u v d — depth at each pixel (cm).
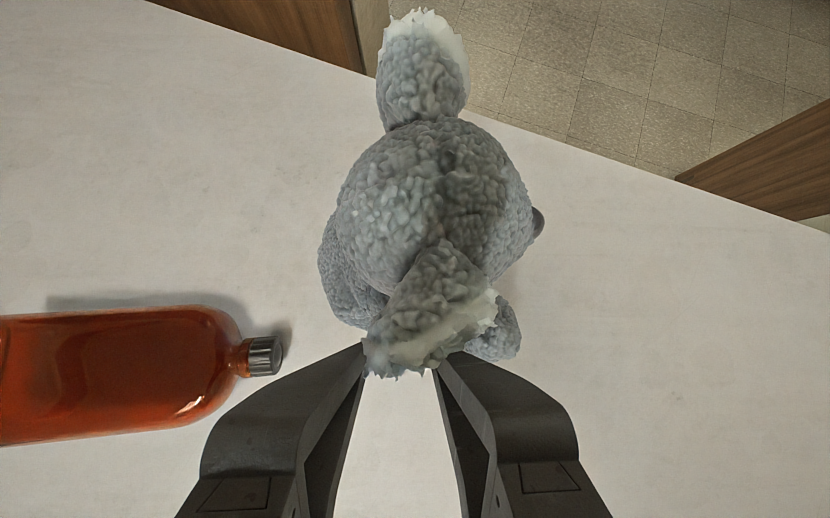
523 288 28.2
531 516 5.4
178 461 24.0
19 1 31.2
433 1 129.7
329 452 9.2
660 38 132.5
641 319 28.3
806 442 26.9
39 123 28.8
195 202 28.1
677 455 26.1
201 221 27.8
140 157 28.7
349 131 30.4
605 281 28.8
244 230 27.9
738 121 126.3
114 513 23.1
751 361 28.1
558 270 28.8
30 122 28.8
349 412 10.4
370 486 24.4
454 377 9.5
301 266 27.5
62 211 27.3
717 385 27.5
